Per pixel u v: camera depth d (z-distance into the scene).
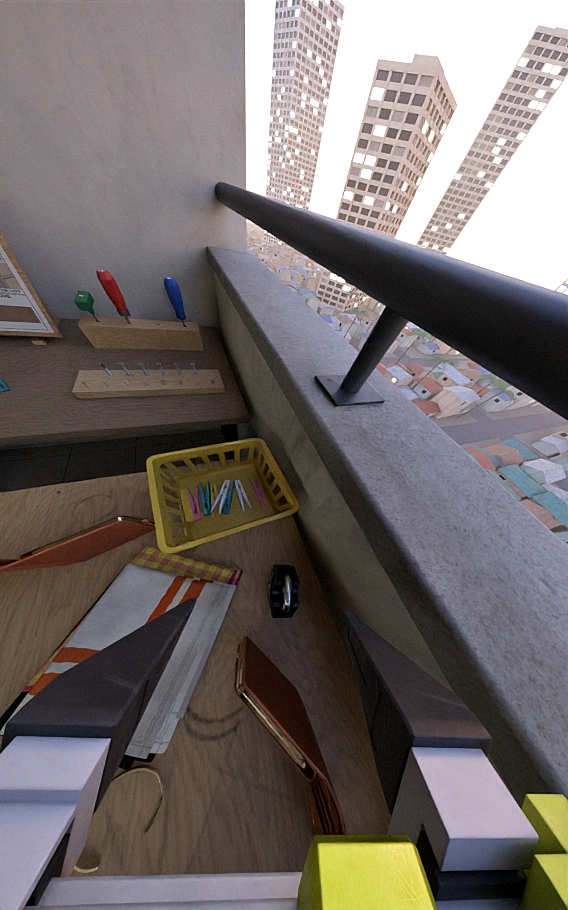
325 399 0.210
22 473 1.012
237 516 0.342
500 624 0.110
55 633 0.230
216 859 0.169
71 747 0.051
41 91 0.345
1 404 0.400
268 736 0.212
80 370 0.469
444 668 0.116
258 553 0.316
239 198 0.352
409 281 0.122
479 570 0.126
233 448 0.337
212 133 0.419
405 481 0.160
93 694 0.060
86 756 0.050
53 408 0.416
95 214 0.473
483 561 0.130
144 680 0.066
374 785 0.205
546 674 0.100
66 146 0.393
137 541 0.298
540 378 0.083
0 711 0.194
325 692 0.238
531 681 0.097
